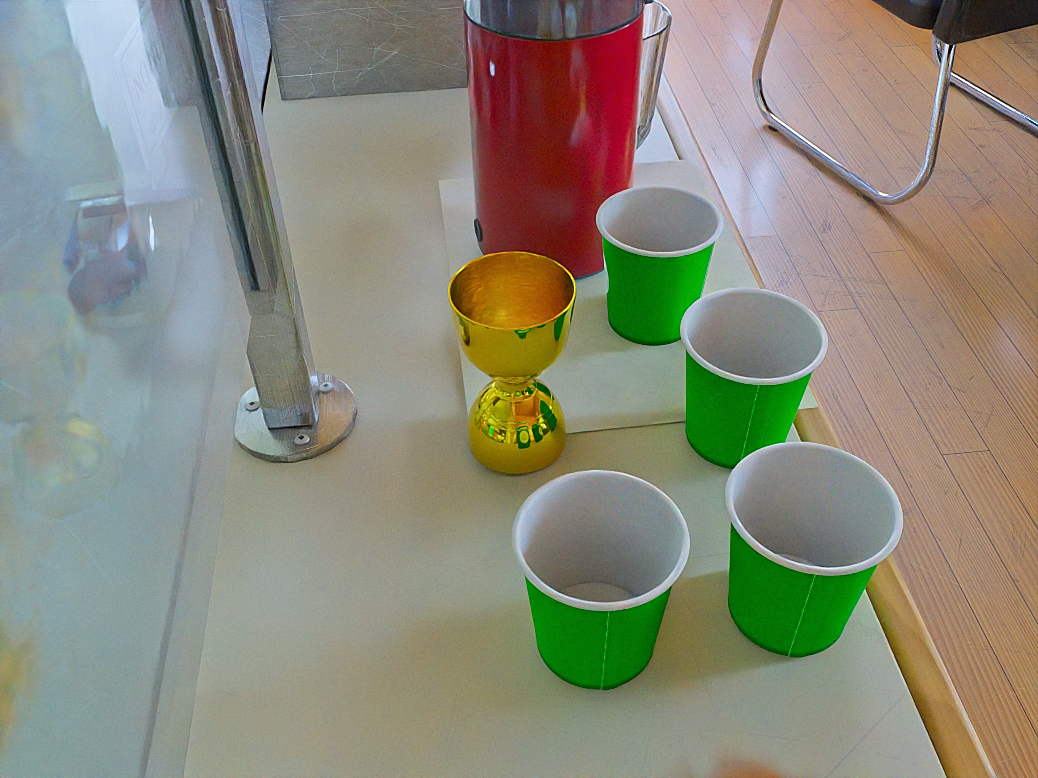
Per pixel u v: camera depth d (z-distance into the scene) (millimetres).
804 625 372
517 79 489
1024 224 2221
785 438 460
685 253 479
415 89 746
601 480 379
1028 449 1725
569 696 380
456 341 534
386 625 405
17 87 767
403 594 416
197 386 508
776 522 409
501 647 396
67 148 690
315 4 698
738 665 388
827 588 352
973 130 2531
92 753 364
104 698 380
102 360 525
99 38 830
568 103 493
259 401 469
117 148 689
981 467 1697
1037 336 1942
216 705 380
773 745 363
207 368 518
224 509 452
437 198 638
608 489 381
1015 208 2269
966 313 1998
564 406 495
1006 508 1630
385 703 379
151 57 621
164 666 402
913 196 2205
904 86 2713
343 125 712
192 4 327
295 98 742
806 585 353
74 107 735
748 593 377
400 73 737
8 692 383
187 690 385
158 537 437
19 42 828
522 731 370
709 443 457
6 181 666
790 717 371
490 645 397
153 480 462
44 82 773
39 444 480
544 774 357
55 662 392
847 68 2800
